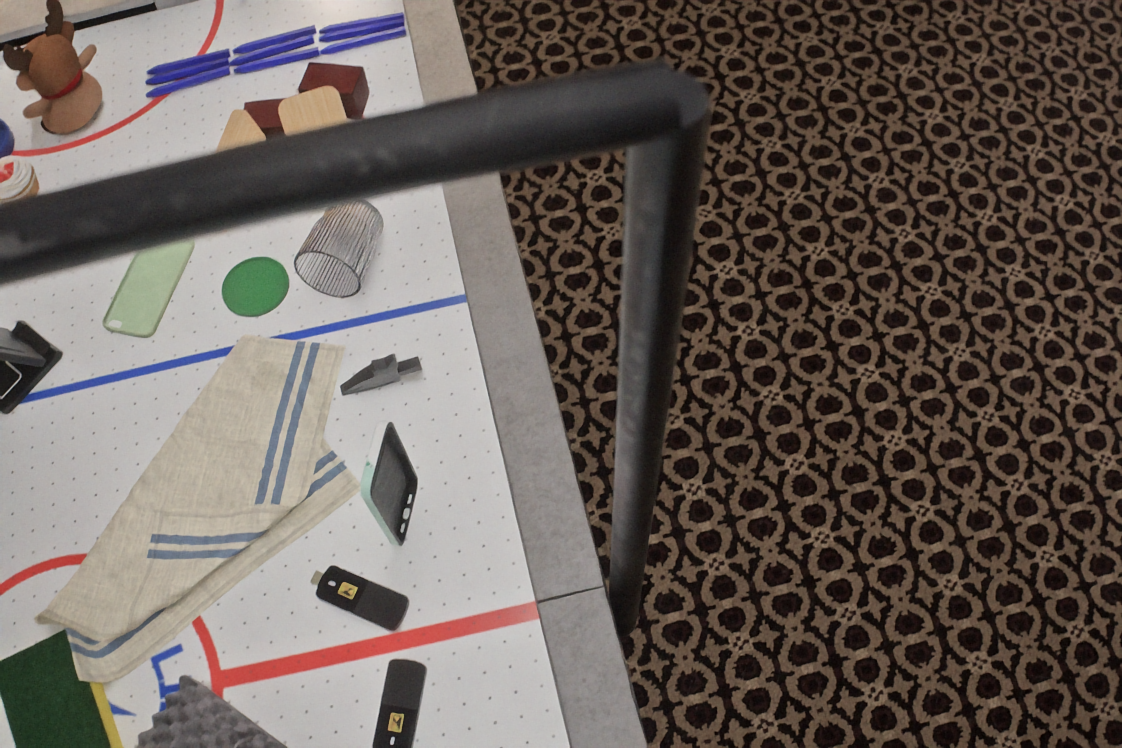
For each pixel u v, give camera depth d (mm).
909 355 1998
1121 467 1883
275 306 1173
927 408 1946
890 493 1869
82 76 1274
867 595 1783
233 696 976
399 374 1116
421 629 1006
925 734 1671
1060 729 1666
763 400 1958
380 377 1105
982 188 2183
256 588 1026
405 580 1029
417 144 373
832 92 2309
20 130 1314
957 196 2173
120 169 1276
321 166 370
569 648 967
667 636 1758
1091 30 2413
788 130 2257
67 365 1146
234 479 1077
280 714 968
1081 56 2371
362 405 1118
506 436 1067
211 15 1401
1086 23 2425
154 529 1051
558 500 1034
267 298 1176
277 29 1383
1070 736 1660
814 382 1974
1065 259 2099
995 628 1750
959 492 1867
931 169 2207
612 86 381
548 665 989
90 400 1125
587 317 2045
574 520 1025
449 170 381
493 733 960
